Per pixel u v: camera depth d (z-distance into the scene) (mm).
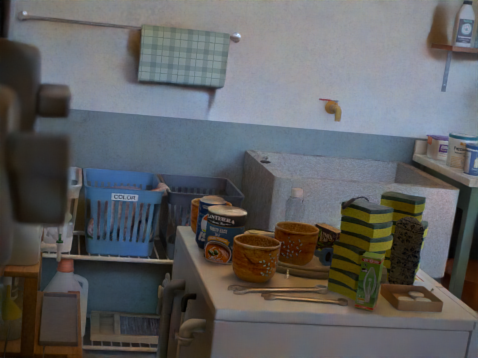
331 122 3566
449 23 3535
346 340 1612
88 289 3589
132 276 3604
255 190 3284
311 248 1862
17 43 305
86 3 3293
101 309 3621
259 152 3500
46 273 3543
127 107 3419
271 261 1705
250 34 3420
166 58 3281
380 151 3632
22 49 301
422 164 3553
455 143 3320
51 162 153
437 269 3171
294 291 1698
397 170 3600
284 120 3533
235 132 3513
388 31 3504
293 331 1590
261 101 3497
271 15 3414
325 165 3558
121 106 3415
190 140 3493
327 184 3019
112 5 3309
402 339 1629
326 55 3490
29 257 2458
